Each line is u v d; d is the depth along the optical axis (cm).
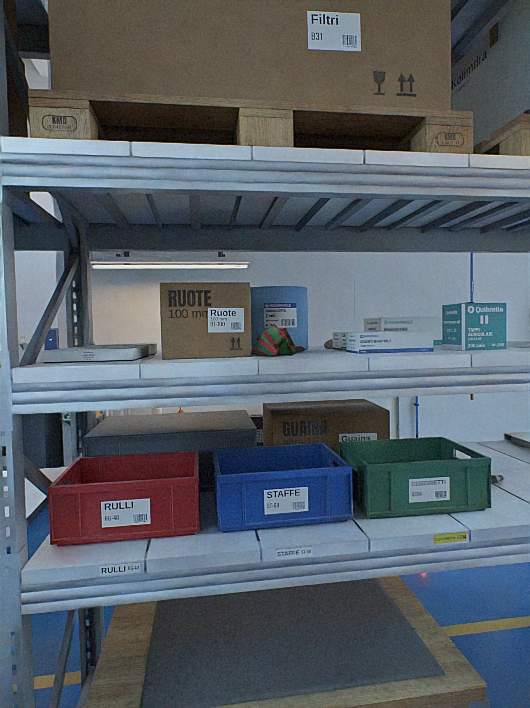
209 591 120.2
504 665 220.0
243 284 134.1
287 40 125.8
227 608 179.6
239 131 123.5
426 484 140.0
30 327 1115.1
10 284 113.9
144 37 120.9
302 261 415.1
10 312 113.4
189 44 122.5
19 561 113.3
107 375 114.0
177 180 115.4
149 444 161.8
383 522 136.5
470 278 430.7
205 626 168.9
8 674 114.0
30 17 183.2
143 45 121.0
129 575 117.0
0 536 112.5
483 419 447.4
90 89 119.7
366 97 129.2
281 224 204.0
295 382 121.8
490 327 146.3
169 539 128.4
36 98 114.4
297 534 129.8
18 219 178.8
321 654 152.9
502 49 166.4
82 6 118.7
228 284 133.3
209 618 173.6
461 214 181.8
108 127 134.7
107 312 392.1
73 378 112.8
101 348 132.2
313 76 127.1
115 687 141.1
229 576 120.9
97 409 114.3
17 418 114.5
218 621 171.7
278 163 118.5
